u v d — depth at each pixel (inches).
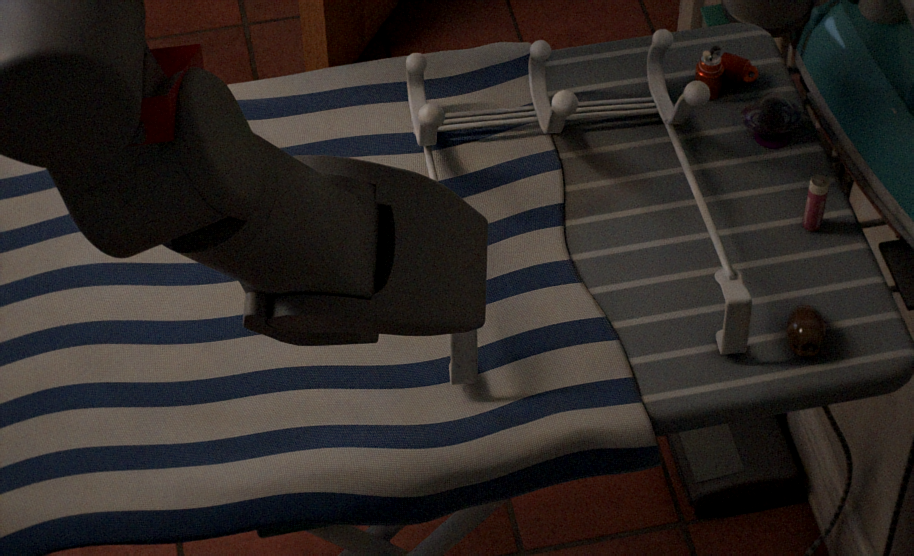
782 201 55.65
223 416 50.77
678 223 55.13
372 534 67.57
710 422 51.19
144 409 50.94
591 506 89.84
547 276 53.77
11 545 48.30
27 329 52.76
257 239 33.24
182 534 48.80
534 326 52.66
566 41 110.78
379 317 36.50
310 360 51.97
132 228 31.31
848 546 85.20
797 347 51.45
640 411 50.64
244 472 49.42
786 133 57.30
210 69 109.57
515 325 52.69
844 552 85.83
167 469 49.59
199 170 30.57
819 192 53.52
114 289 53.69
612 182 56.21
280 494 49.17
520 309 53.06
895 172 54.64
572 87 58.85
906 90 55.00
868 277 53.73
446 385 51.37
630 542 88.52
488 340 52.36
